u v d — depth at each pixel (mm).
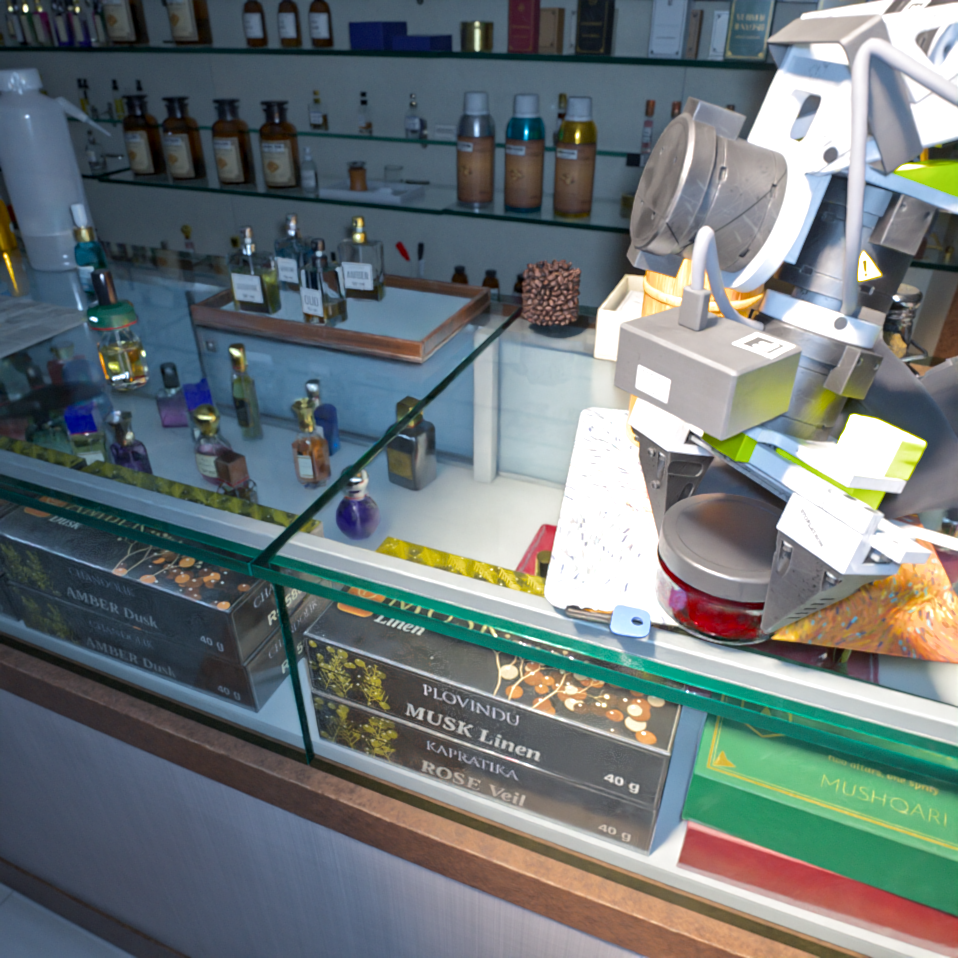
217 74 1919
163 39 1926
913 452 344
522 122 1481
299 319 841
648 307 559
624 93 1585
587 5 1333
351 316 849
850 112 293
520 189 1545
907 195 317
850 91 289
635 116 1599
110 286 656
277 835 690
